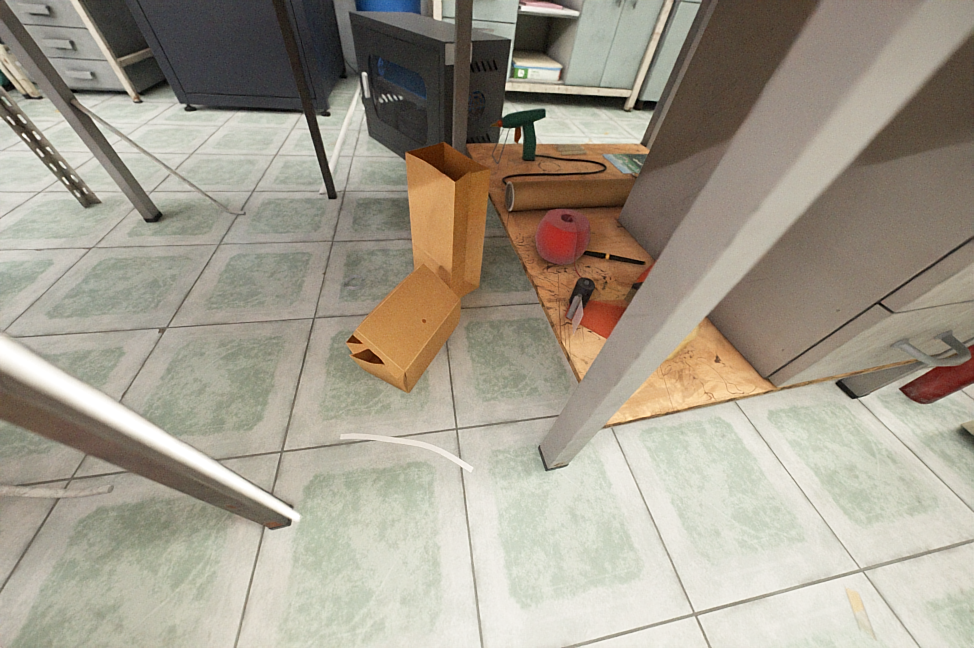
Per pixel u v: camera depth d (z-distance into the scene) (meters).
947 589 0.479
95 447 0.216
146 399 0.573
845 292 0.399
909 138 0.336
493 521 0.490
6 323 0.654
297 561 0.440
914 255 0.342
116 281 0.755
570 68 1.898
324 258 0.872
